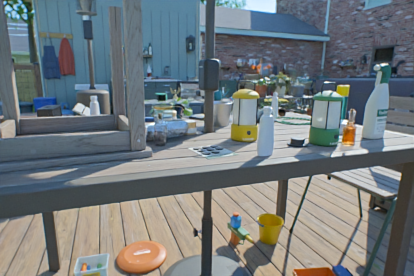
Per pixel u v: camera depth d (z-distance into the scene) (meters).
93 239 1.645
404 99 1.608
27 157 0.642
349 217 1.943
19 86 11.823
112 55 0.985
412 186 1.001
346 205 2.129
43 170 0.628
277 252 1.542
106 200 0.568
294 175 0.732
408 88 4.089
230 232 1.742
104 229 1.755
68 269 1.392
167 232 1.732
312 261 1.468
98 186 0.557
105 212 1.976
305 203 2.159
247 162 0.705
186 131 1.034
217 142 0.924
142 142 0.739
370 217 1.946
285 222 1.869
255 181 0.691
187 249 1.562
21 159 0.638
